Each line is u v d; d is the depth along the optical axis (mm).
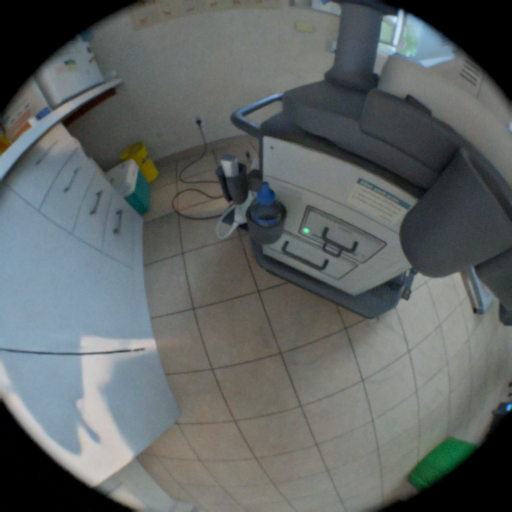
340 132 118
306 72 695
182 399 574
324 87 149
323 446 439
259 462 411
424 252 100
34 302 179
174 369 636
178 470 339
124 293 605
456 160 54
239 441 479
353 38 76
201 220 931
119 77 381
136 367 476
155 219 957
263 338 694
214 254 850
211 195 999
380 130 92
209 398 583
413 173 108
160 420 396
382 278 403
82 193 433
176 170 1130
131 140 847
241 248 856
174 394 583
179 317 735
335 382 594
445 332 604
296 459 411
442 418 336
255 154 1146
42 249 240
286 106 137
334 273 515
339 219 323
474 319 585
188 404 564
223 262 832
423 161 90
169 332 707
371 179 214
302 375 620
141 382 452
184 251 862
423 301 698
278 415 543
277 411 553
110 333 432
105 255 546
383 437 402
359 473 282
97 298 436
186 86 649
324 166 241
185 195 1014
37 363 117
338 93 137
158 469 315
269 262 653
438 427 306
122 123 692
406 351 607
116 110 582
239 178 331
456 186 58
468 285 690
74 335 278
